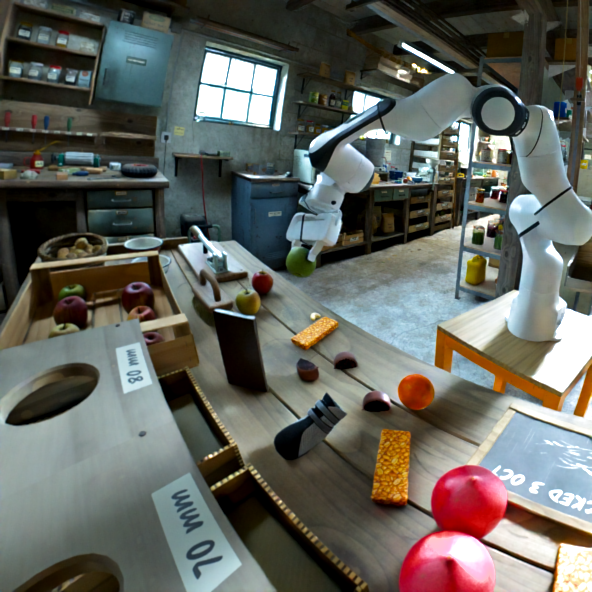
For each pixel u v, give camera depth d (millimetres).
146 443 109
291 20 2576
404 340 1724
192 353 326
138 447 103
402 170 4585
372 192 3206
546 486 257
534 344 703
